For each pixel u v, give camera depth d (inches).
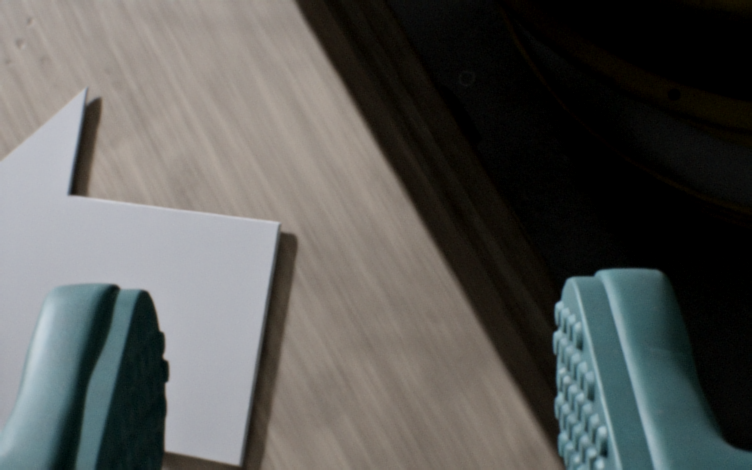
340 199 14.59
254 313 14.65
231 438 14.56
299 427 14.41
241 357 14.64
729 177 38.85
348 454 14.20
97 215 15.44
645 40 30.29
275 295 14.69
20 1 16.27
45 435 4.91
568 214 48.14
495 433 13.72
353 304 14.39
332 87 14.78
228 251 14.84
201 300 14.88
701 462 4.67
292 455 14.40
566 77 40.84
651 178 42.44
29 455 4.81
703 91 29.77
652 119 39.63
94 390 5.17
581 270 47.73
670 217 46.95
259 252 14.72
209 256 14.91
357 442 14.18
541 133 48.83
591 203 47.92
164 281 15.06
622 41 30.46
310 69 14.90
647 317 5.43
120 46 15.73
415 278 14.20
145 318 5.68
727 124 29.59
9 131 16.08
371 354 14.25
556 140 48.62
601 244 47.62
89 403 5.10
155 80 15.52
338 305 14.44
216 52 15.30
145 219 15.23
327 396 14.35
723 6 20.88
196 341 14.84
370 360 14.25
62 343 5.39
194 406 14.75
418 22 50.92
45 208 15.68
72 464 4.81
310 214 14.68
